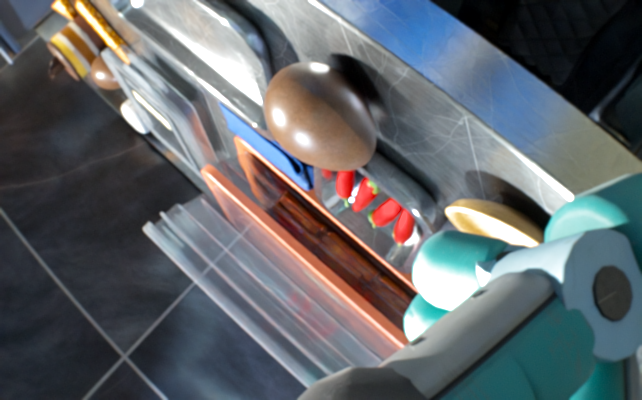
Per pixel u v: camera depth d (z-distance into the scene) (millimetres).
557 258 74
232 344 802
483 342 67
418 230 449
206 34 457
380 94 321
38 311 813
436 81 274
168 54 516
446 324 73
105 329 806
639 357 325
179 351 798
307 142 312
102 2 650
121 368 787
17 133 915
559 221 89
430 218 373
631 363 88
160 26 524
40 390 772
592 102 594
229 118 571
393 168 376
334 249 604
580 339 68
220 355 797
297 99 304
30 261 840
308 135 309
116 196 877
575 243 73
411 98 299
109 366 788
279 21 341
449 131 296
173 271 837
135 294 825
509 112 269
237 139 629
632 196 81
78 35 801
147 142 908
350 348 801
